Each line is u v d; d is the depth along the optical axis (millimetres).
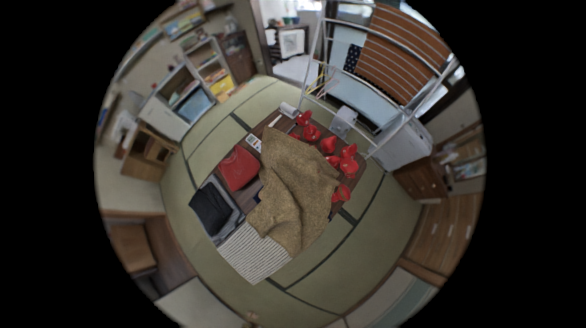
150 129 654
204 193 393
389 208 641
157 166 773
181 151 994
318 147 486
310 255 600
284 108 530
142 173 545
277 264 321
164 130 715
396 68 196
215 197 396
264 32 670
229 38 604
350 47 300
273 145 434
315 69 1321
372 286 380
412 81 176
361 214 665
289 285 505
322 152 477
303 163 367
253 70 1254
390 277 350
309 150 385
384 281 363
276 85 1193
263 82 1250
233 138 958
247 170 398
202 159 916
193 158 933
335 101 983
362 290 387
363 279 443
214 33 487
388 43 134
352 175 385
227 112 1099
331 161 378
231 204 403
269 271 308
